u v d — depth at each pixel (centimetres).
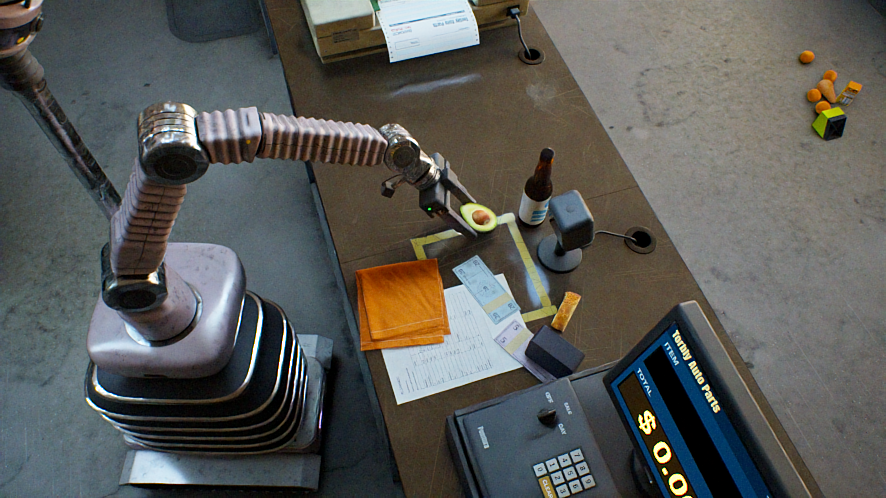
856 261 260.9
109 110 294.1
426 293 135.7
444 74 170.2
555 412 105.0
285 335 175.6
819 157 288.5
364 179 152.0
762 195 277.0
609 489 100.4
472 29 167.0
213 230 262.1
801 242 265.0
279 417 179.2
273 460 200.7
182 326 146.5
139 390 157.1
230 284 156.0
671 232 266.3
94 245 257.4
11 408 223.1
